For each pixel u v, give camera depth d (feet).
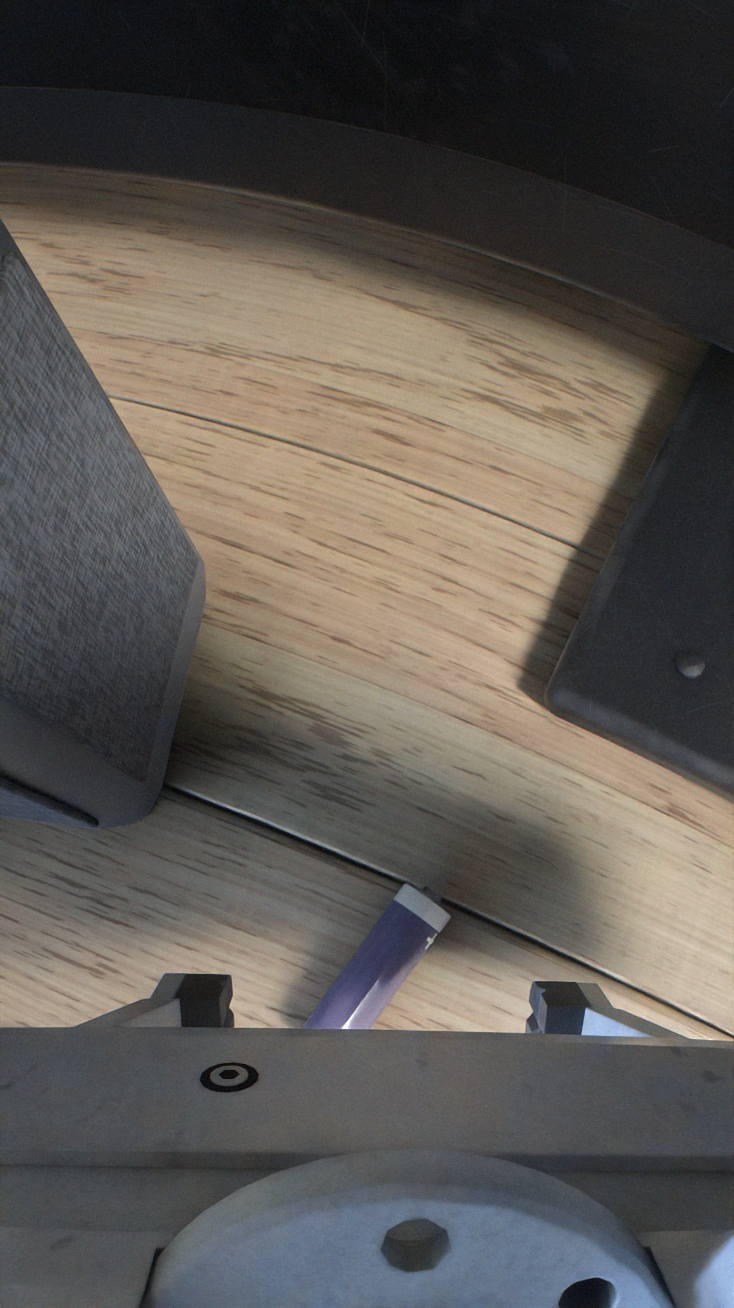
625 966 0.695
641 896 0.685
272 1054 0.399
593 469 0.615
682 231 0.343
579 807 0.672
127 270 0.571
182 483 0.619
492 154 0.326
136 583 0.460
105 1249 0.271
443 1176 0.244
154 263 0.570
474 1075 0.393
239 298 0.581
